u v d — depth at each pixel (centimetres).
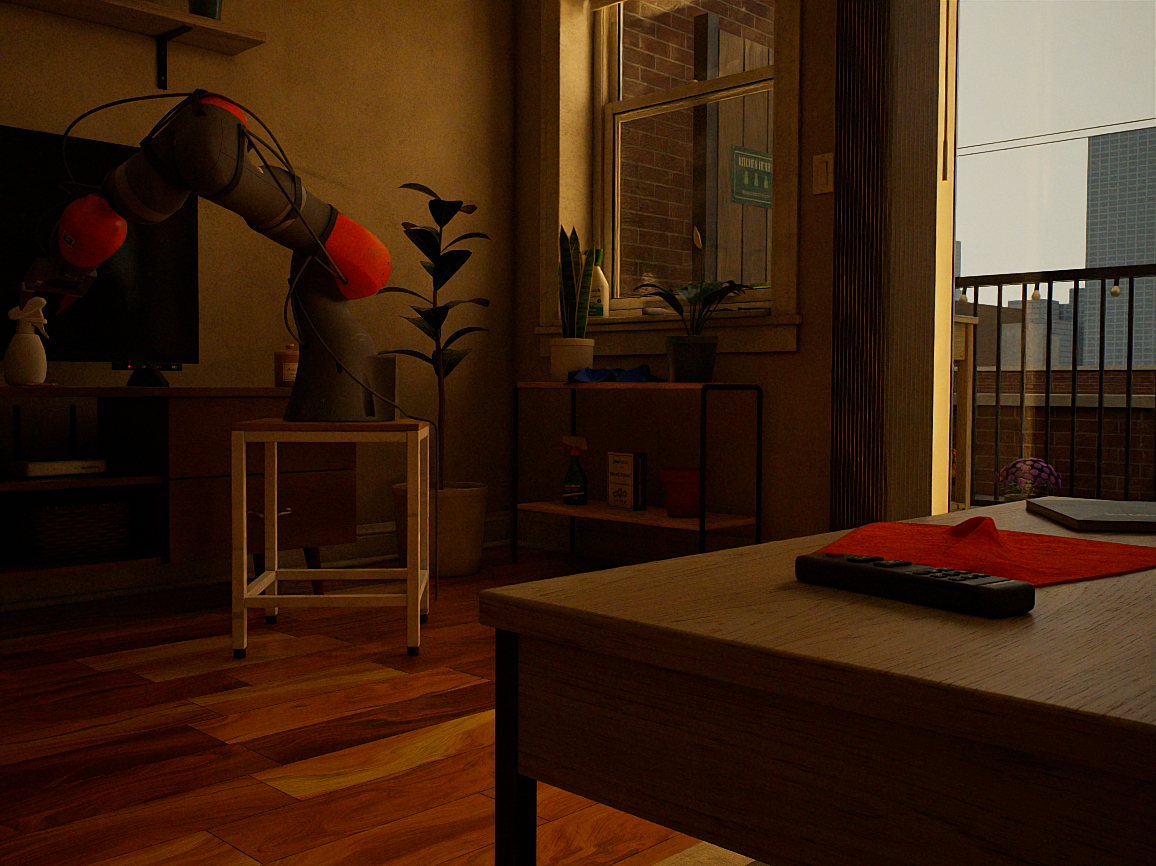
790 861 61.2
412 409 380.7
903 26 287.6
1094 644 62.1
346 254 242.7
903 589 74.1
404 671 228.5
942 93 283.5
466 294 396.3
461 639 257.7
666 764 67.3
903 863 56.5
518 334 410.8
